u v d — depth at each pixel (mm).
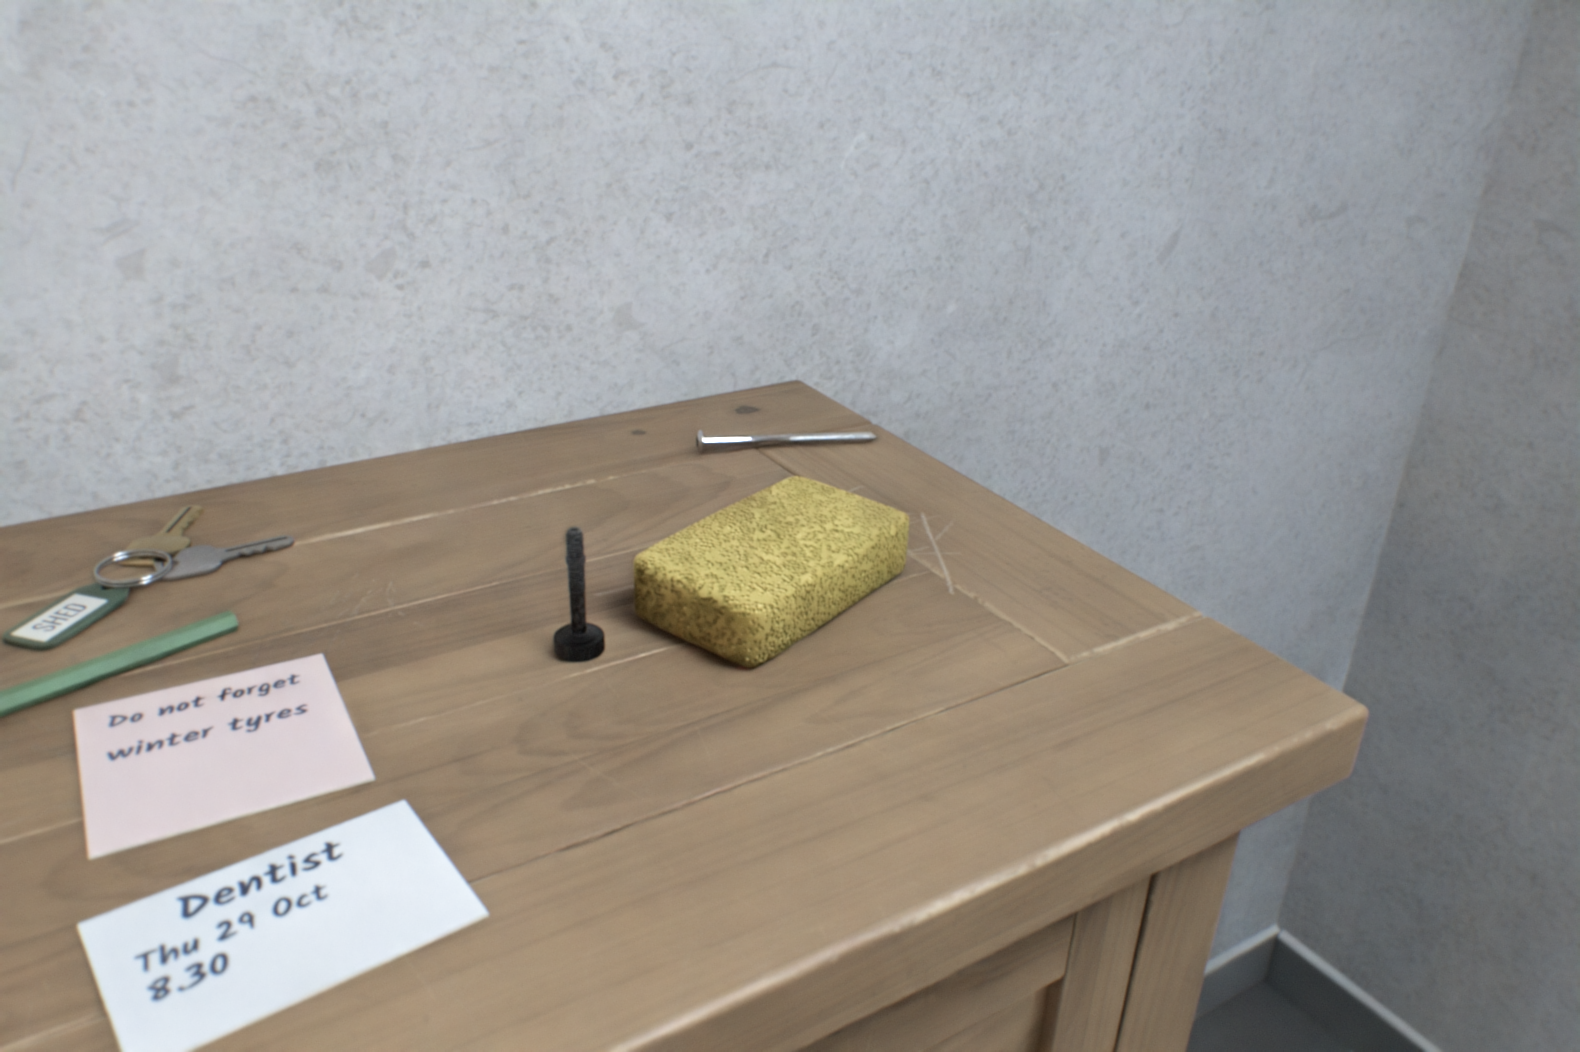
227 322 543
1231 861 464
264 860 339
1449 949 1200
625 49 589
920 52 677
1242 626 1092
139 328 525
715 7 604
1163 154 808
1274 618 1116
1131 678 437
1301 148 878
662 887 337
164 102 497
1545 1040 1136
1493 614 1091
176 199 513
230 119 512
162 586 468
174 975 303
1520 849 1117
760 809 367
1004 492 856
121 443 539
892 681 430
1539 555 1046
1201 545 1009
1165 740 405
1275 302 933
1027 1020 443
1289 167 880
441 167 565
